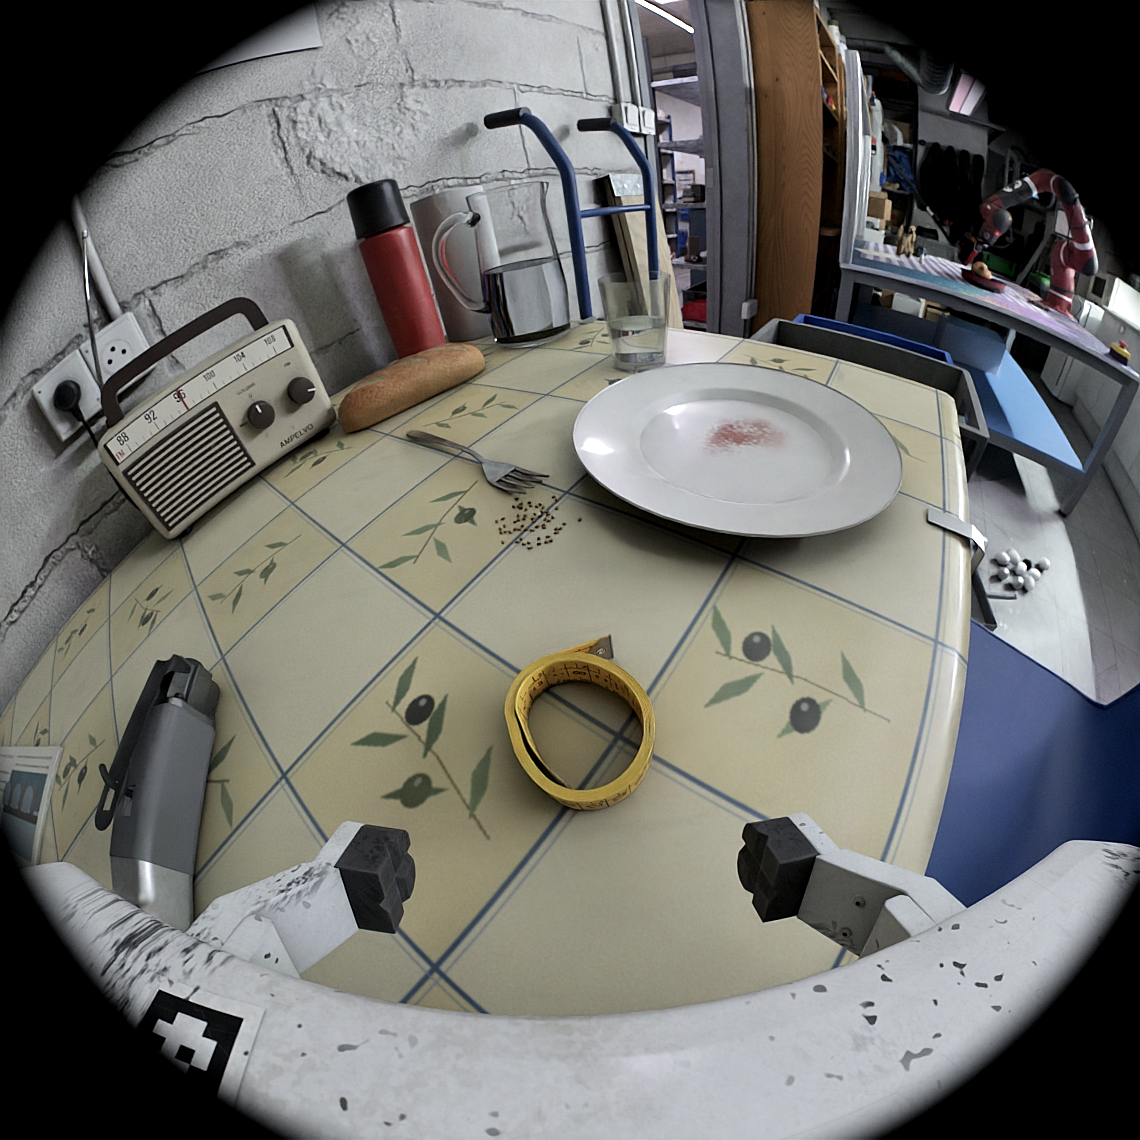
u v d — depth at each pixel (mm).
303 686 200
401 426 397
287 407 370
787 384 319
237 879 129
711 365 350
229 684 206
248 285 382
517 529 260
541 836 142
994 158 1837
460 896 128
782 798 138
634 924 117
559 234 766
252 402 338
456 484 304
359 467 353
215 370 292
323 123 317
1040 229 1902
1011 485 1240
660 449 289
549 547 245
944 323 1531
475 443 344
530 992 103
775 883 65
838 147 1320
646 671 184
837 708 157
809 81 859
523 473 301
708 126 1191
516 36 395
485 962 111
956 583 186
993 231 870
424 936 118
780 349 423
